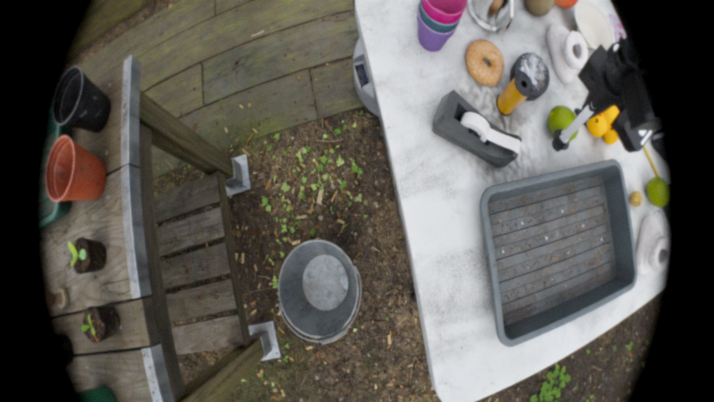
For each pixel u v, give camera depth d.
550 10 0.537
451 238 0.525
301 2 1.388
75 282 0.474
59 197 0.405
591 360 1.175
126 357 0.457
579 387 1.165
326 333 1.009
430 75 0.555
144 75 1.382
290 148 1.315
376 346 1.225
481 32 0.563
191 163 0.938
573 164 0.532
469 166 0.536
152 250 0.596
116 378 0.453
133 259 0.474
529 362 0.497
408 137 0.544
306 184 1.297
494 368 0.499
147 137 0.635
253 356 1.022
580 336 0.497
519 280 0.510
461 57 0.558
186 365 1.231
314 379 1.214
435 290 0.517
